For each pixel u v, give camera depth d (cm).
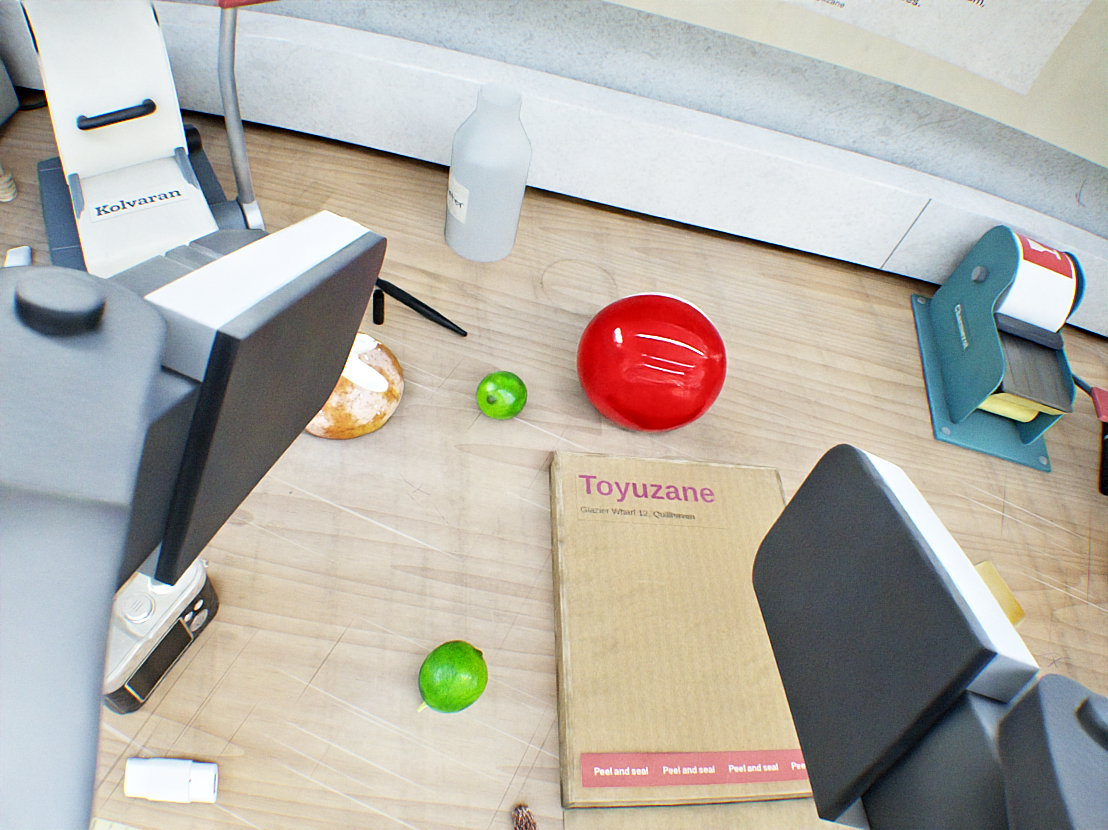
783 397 69.8
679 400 57.5
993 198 76.8
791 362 73.0
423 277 70.0
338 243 6.8
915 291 84.2
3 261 61.2
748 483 59.7
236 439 5.4
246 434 5.7
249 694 45.3
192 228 50.1
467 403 62.1
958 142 75.3
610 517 55.1
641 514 55.8
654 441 63.6
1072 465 72.5
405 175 78.5
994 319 68.7
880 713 6.0
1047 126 71.5
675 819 45.6
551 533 56.0
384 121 74.0
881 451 68.2
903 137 75.9
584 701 46.7
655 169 74.9
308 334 6.2
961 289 75.7
